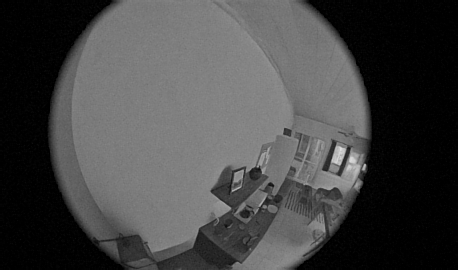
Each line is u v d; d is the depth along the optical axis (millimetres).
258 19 338
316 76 598
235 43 439
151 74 259
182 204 481
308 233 701
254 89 653
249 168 933
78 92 105
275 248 696
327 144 2138
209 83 411
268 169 1425
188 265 510
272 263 431
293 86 1169
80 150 135
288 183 2211
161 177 369
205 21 288
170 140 365
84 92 121
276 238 910
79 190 94
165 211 412
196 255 712
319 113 1650
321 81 607
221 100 477
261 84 714
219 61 410
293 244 630
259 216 856
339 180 1406
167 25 212
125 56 178
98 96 161
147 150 313
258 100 722
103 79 157
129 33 148
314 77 639
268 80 802
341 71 269
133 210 287
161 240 430
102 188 192
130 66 204
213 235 615
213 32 336
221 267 425
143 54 215
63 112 66
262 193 903
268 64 764
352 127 860
